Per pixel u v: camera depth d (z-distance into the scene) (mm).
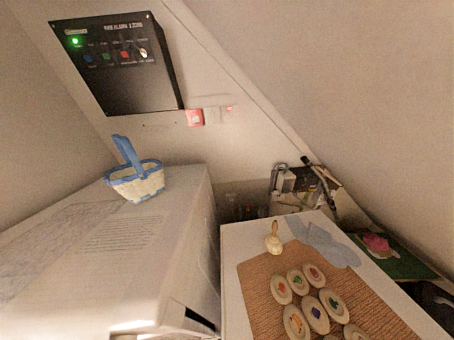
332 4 129
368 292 325
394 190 357
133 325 160
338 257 400
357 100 202
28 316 169
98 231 288
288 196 917
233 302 333
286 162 748
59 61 448
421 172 226
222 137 639
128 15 344
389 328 272
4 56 359
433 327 270
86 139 546
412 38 109
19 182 364
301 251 430
